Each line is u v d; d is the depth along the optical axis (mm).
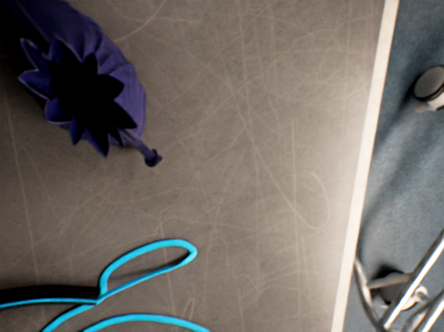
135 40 257
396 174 1363
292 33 279
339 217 326
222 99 279
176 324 314
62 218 274
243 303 326
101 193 276
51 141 260
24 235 272
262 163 298
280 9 273
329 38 286
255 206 306
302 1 275
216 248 307
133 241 291
